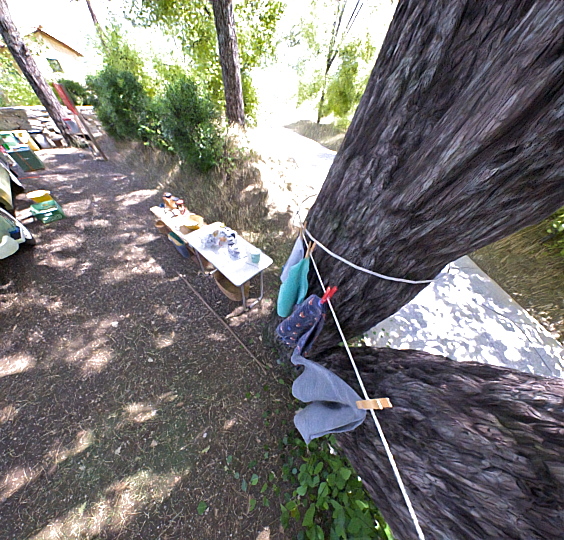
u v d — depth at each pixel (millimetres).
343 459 993
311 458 968
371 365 570
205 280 2021
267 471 1040
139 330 1539
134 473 963
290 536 875
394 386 412
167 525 852
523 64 183
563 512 141
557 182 224
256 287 2044
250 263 1373
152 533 827
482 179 255
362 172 447
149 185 3547
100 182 3444
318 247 588
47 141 4419
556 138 198
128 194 3225
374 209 426
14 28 3103
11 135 3925
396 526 327
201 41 4790
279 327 592
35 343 1351
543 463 172
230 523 885
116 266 2008
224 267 1310
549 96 184
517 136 215
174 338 1531
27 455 938
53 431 1026
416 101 366
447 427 268
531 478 172
